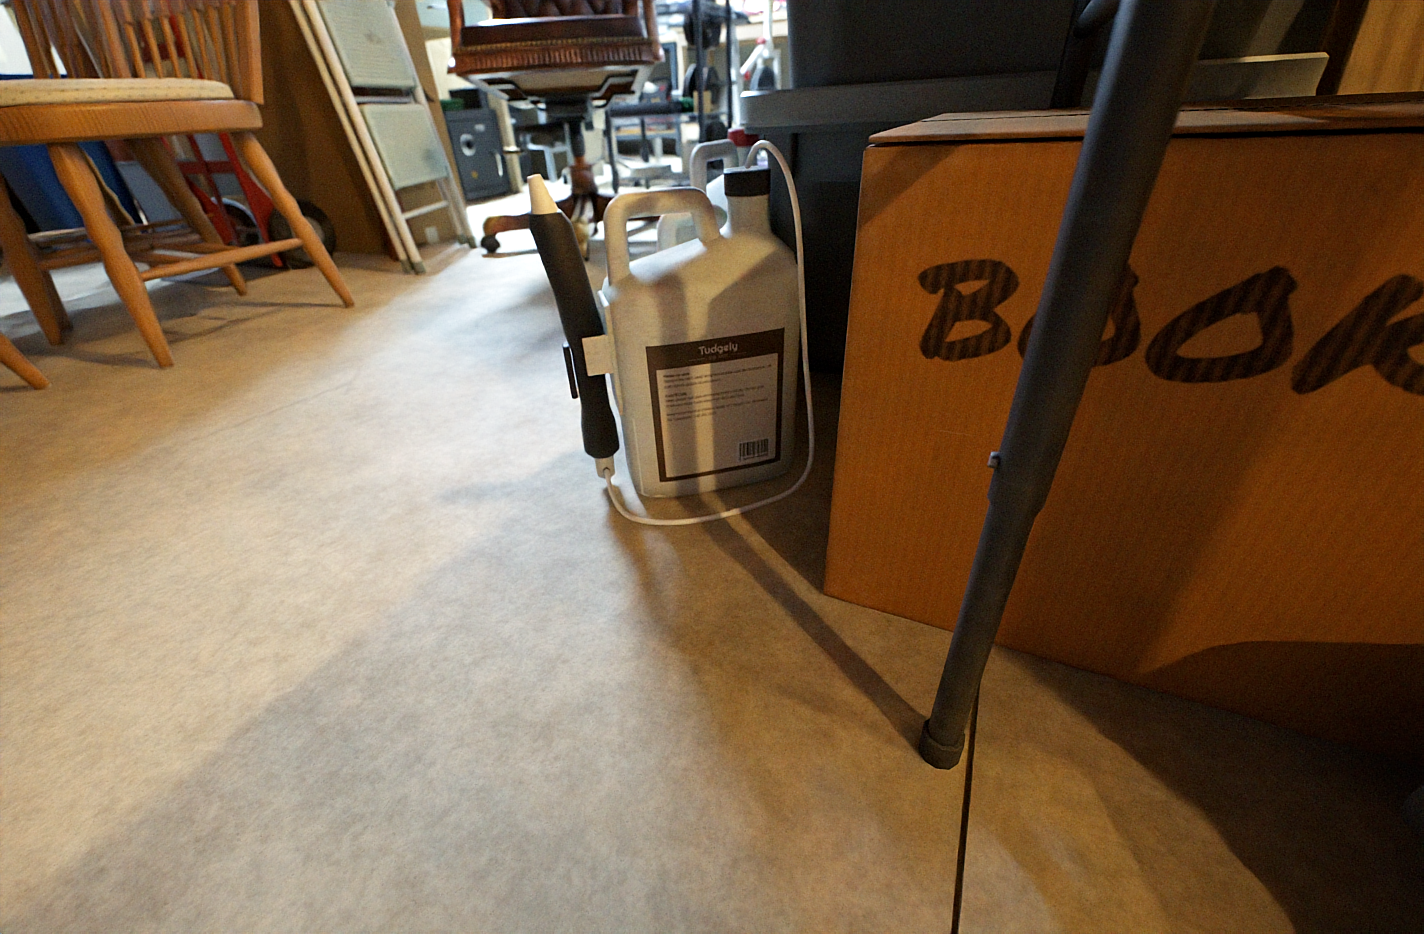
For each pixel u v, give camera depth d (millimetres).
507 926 323
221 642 516
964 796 376
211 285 1727
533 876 344
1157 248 295
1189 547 363
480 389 965
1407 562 316
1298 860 330
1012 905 319
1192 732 398
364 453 798
